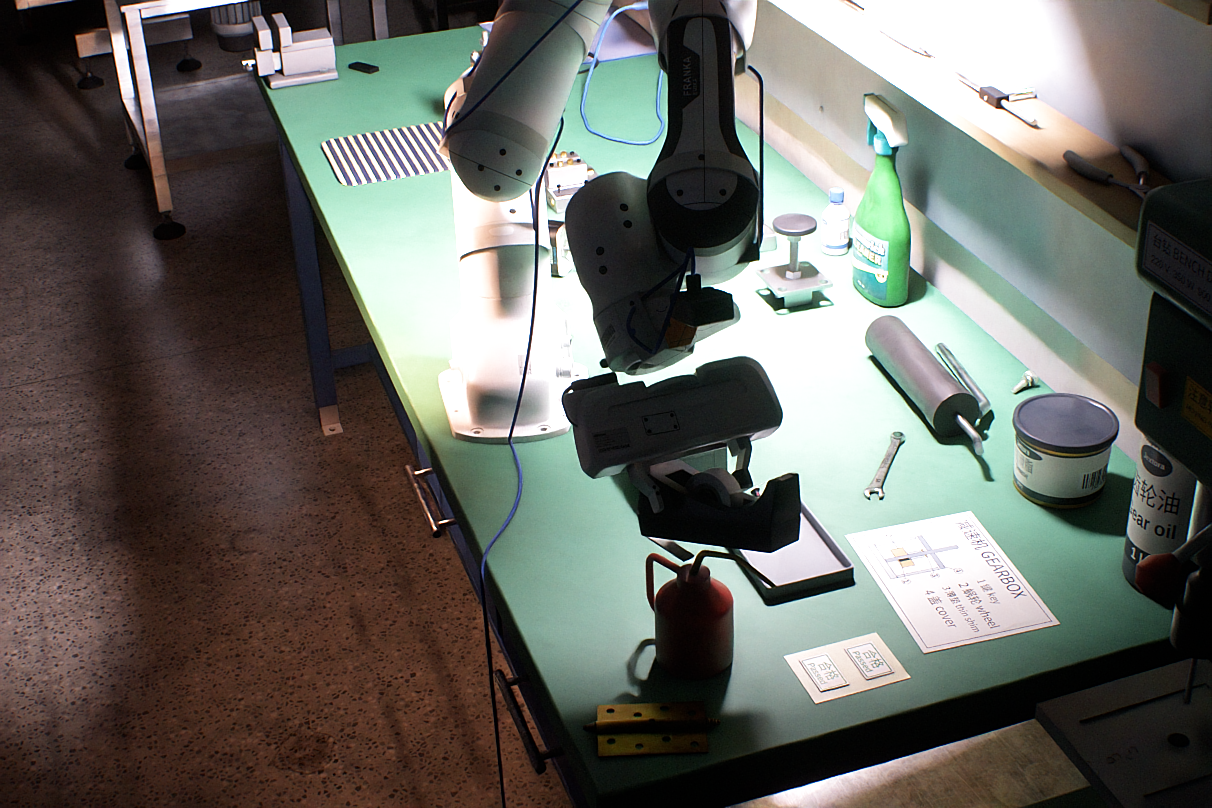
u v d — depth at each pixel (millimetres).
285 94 3043
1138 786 1205
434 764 2679
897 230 2166
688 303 1418
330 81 3096
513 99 1814
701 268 1541
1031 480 1801
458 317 2037
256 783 2650
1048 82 1850
